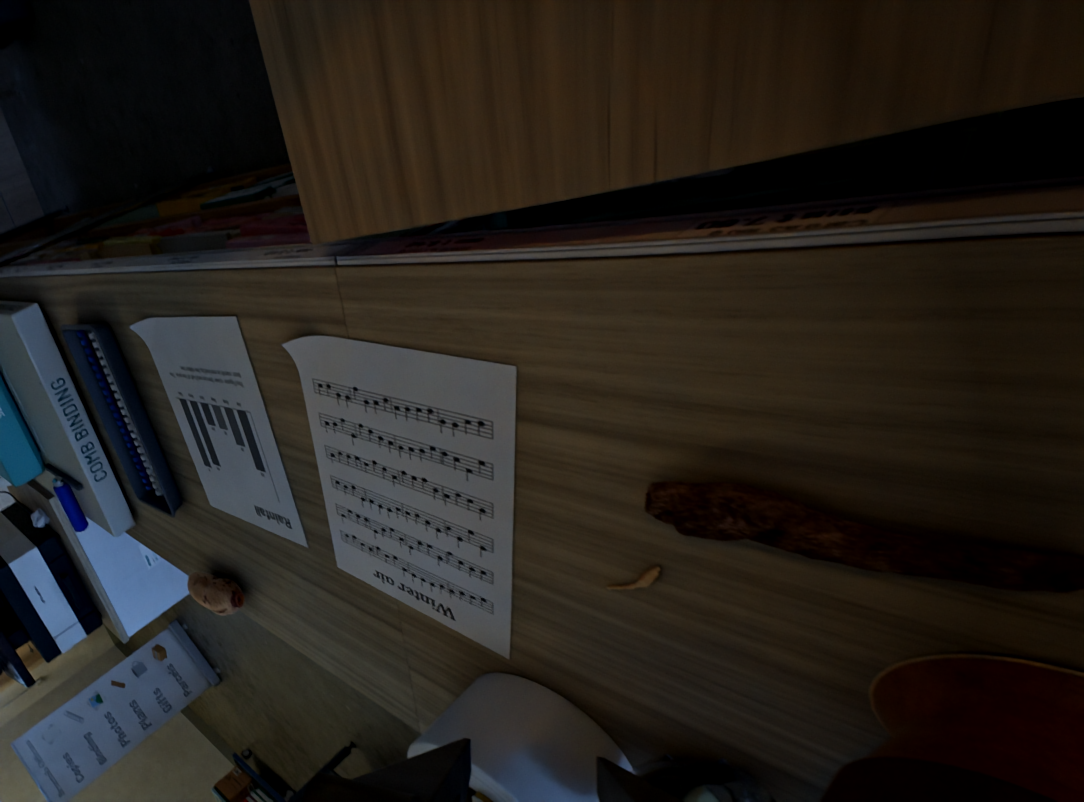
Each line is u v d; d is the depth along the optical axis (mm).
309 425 608
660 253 299
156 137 1976
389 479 552
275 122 1563
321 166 393
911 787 257
